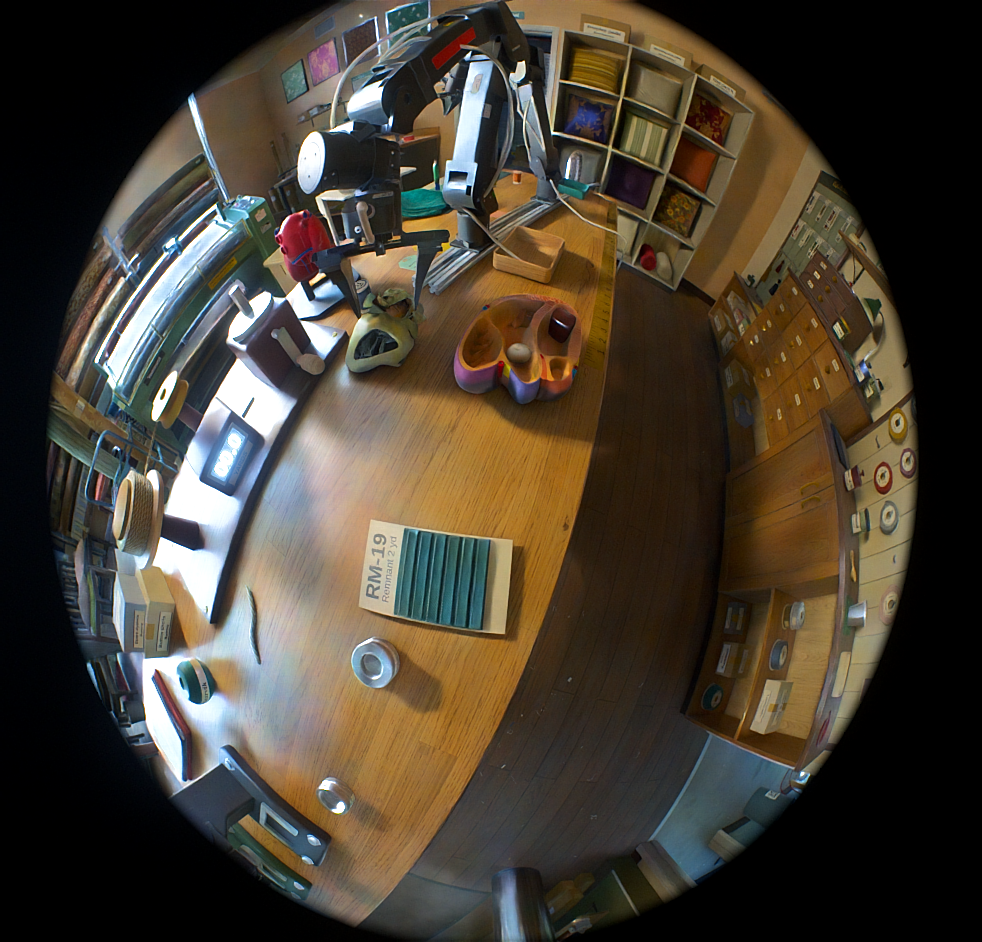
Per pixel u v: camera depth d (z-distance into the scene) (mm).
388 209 155
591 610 1012
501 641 222
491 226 449
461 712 194
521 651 218
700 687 730
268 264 1226
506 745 788
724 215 1084
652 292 1849
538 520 264
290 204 2129
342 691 194
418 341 346
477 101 178
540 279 392
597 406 312
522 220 468
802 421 591
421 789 153
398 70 79
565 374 272
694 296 1943
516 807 632
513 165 3414
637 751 710
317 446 290
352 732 176
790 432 677
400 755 170
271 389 302
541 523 263
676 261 1741
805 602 463
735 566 855
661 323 1686
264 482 272
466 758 173
